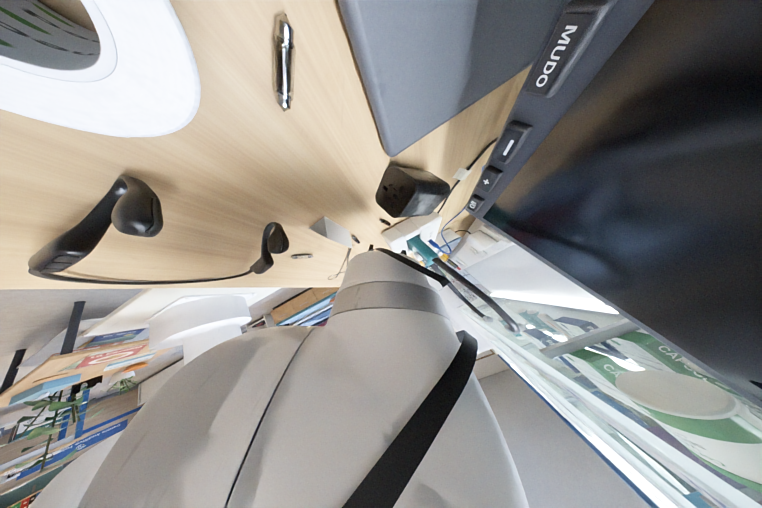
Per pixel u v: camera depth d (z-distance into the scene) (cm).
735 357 8.8
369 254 12.5
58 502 12.7
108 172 7.7
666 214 6.8
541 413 122.4
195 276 16.9
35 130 6.0
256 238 15.7
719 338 8.7
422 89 9.3
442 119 11.6
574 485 82.5
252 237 15.4
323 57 7.4
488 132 16.5
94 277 12.1
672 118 5.2
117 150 7.2
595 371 24.7
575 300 38.7
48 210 7.9
